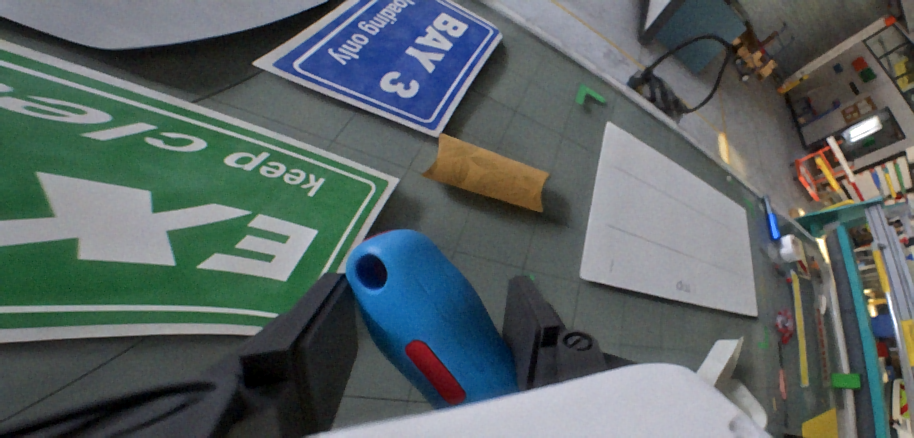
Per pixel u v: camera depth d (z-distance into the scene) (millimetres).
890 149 4931
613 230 514
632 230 547
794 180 4872
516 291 90
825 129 6306
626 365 77
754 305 785
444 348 68
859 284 1153
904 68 6411
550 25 1820
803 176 4932
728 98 3872
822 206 6073
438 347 67
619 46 2343
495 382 77
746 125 4017
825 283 1383
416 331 65
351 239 249
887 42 5884
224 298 179
